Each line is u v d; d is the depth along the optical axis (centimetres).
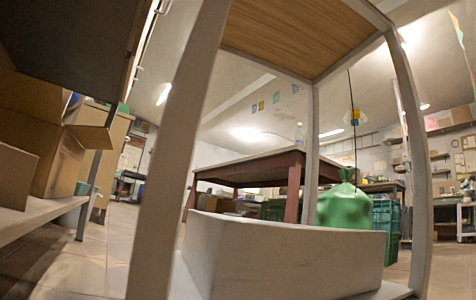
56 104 31.5
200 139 747.4
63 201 38.0
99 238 86.6
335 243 24.6
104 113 134.3
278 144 672.4
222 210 257.5
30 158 18.5
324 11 43.9
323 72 65.5
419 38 197.4
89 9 38.6
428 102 307.2
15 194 16.6
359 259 25.5
